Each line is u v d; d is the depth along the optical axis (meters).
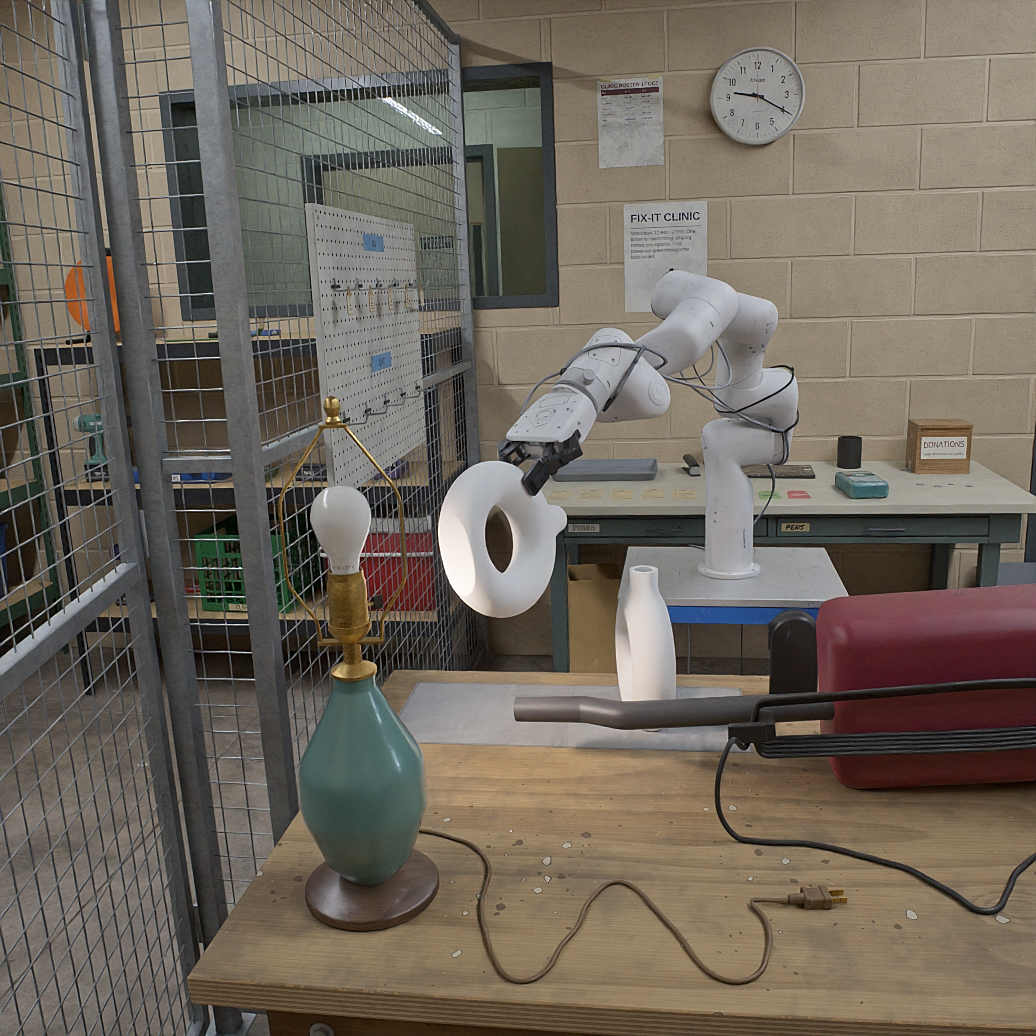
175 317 3.599
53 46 3.421
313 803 0.952
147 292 1.551
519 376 3.480
